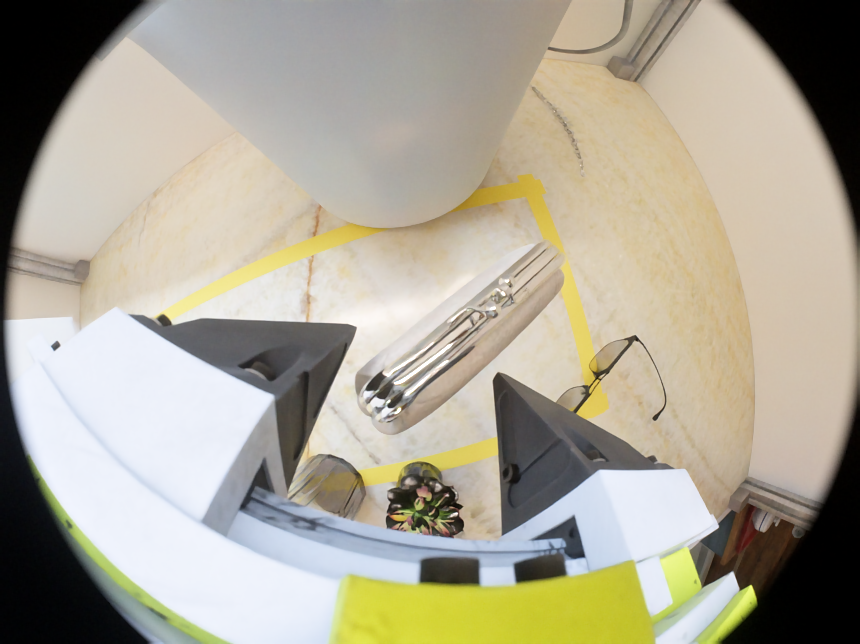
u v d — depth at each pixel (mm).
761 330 238
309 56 56
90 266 275
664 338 264
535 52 86
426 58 69
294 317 266
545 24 65
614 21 191
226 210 277
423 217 246
